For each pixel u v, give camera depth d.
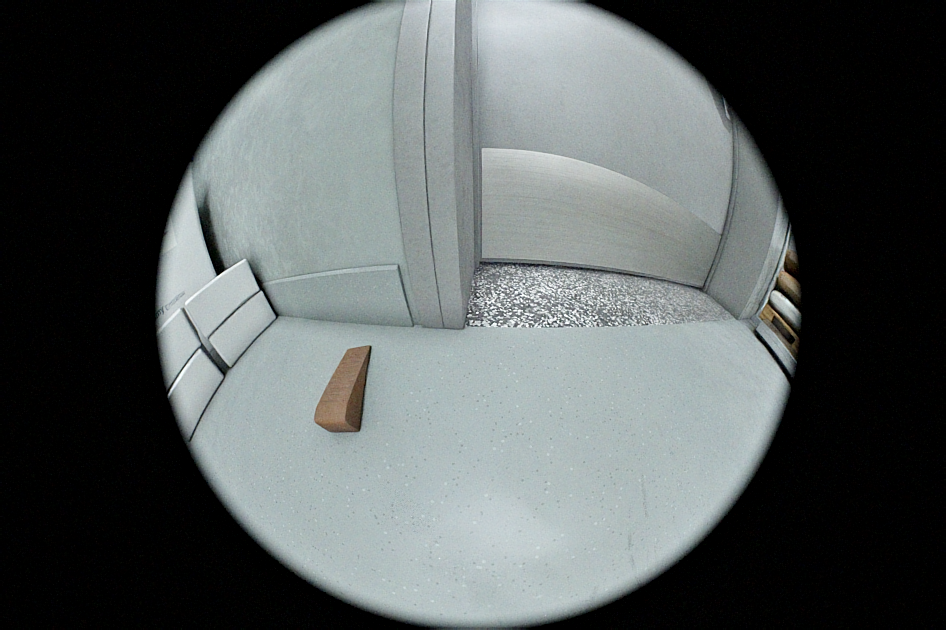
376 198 0.151
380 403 0.149
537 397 0.159
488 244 0.428
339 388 0.133
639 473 0.069
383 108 0.088
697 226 0.272
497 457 0.112
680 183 0.219
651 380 0.148
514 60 0.129
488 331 0.245
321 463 0.080
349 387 0.136
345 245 0.183
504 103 0.215
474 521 0.066
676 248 0.346
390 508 0.067
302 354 0.187
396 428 0.130
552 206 0.357
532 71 0.146
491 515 0.070
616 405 0.135
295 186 0.123
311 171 0.117
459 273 0.198
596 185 0.307
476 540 0.052
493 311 0.285
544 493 0.081
